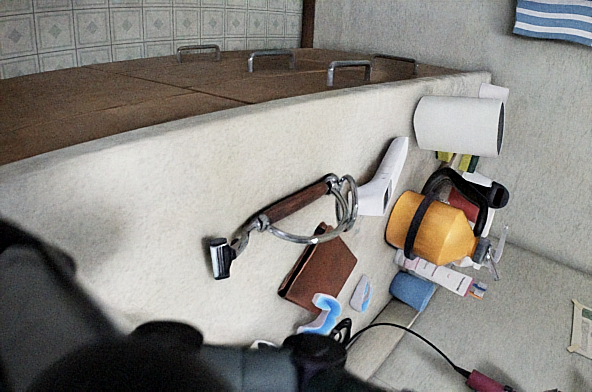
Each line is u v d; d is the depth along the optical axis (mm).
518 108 930
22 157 205
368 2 1149
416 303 702
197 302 287
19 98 392
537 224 982
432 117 498
